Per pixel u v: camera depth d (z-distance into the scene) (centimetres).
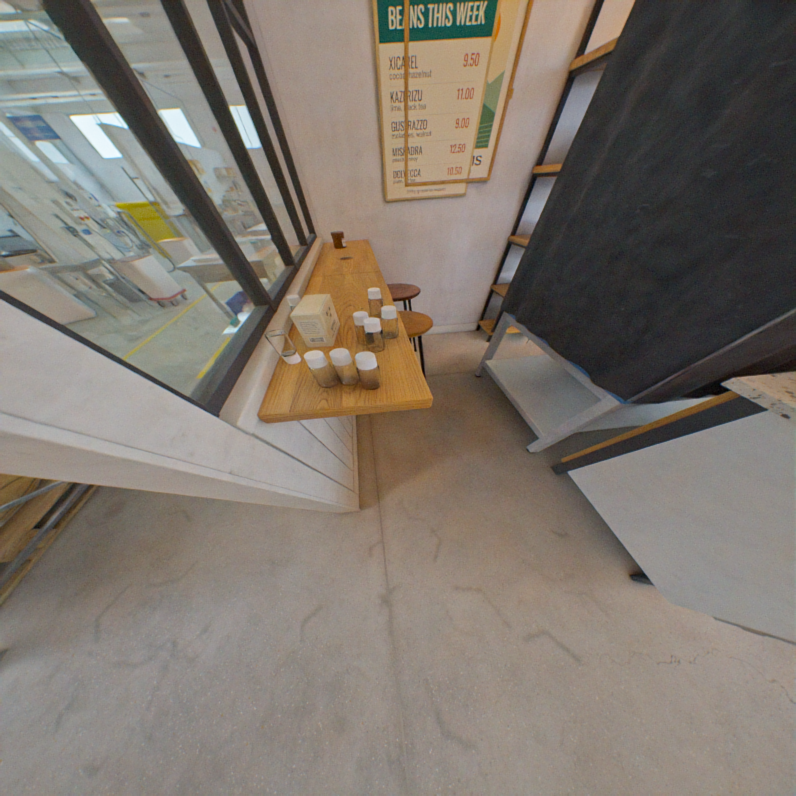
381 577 90.3
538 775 59.0
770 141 37.8
